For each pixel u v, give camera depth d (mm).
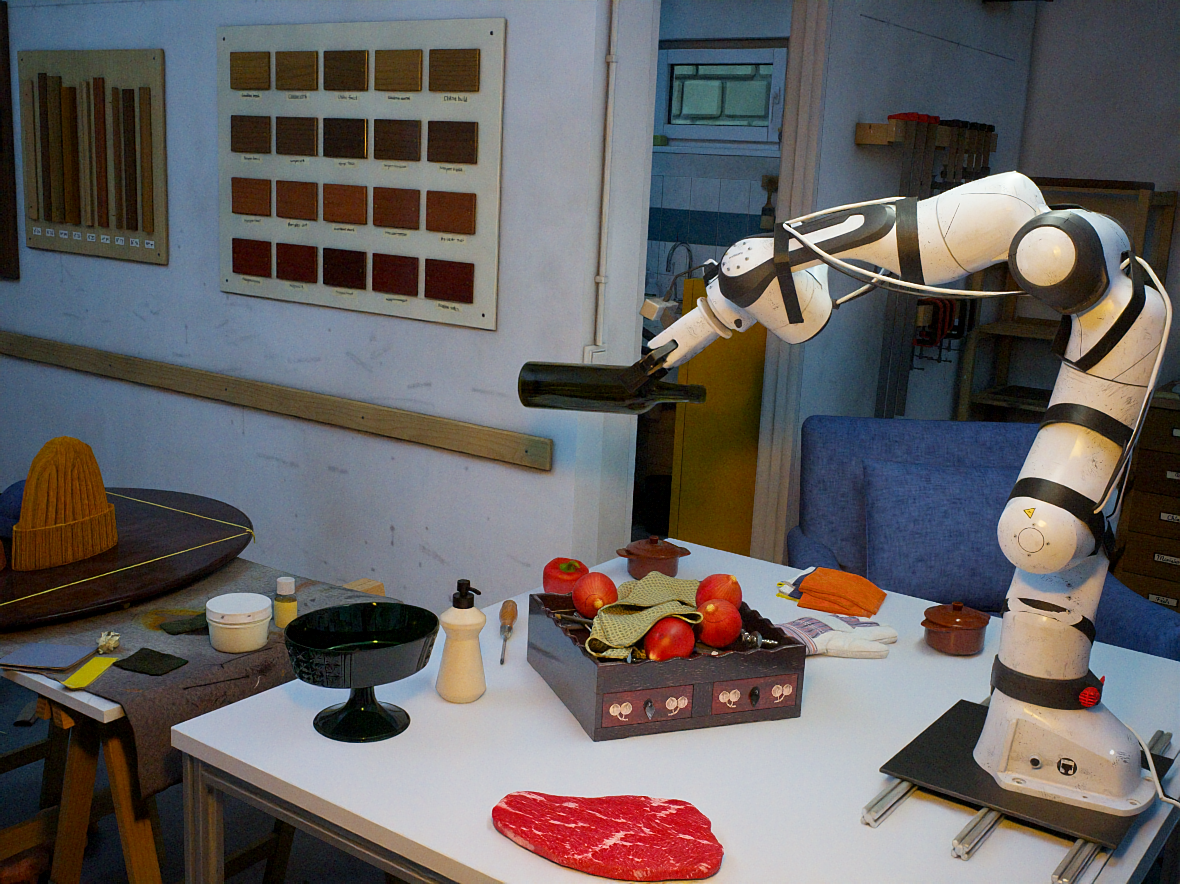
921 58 3980
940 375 4586
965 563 3047
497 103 2736
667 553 2407
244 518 2623
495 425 2884
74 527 2290
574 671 1808
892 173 3938
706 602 1864
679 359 1911
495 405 2876
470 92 2773
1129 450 1499
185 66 3308
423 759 1671
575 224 2678
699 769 1680
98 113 3512
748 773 1675
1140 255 4288
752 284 1715
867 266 3895
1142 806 1566
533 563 2880
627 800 1554
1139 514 4388
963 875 1454
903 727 1838
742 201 5638
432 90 2824
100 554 2352
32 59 3662
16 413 4001
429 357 2969
